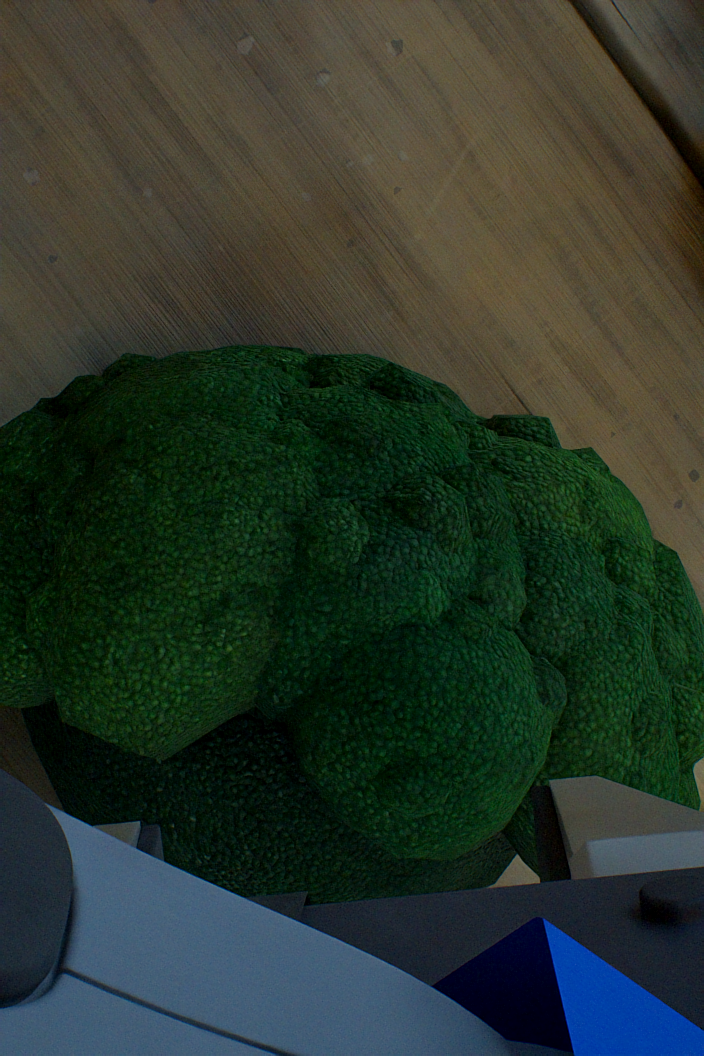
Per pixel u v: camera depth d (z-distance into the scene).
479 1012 0.130
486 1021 0.130
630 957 0.184
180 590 0.352
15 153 0.451
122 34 0.460
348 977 0.117
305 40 0.474
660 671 0.384
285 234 0.469
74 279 0.453
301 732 0.359
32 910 0.106
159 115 0.462
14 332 0.448
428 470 0.368
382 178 0.478
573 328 0.491
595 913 0.193
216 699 0.357
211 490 0.358
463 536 0.363
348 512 0.358
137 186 0.459
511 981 0.127
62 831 0.116
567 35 0.495
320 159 0.473
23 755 0.442
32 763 0.443
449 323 0.481
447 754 0.352
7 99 0.451
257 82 0.469
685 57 0.505
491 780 0.355
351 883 0.378
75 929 0.110
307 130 0.473
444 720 0.352
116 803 0.379
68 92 0.455
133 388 0.380
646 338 0.497
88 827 0.121
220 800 0.370
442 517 0.360
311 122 0.473
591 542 0.387
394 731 0.352
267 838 0.373
